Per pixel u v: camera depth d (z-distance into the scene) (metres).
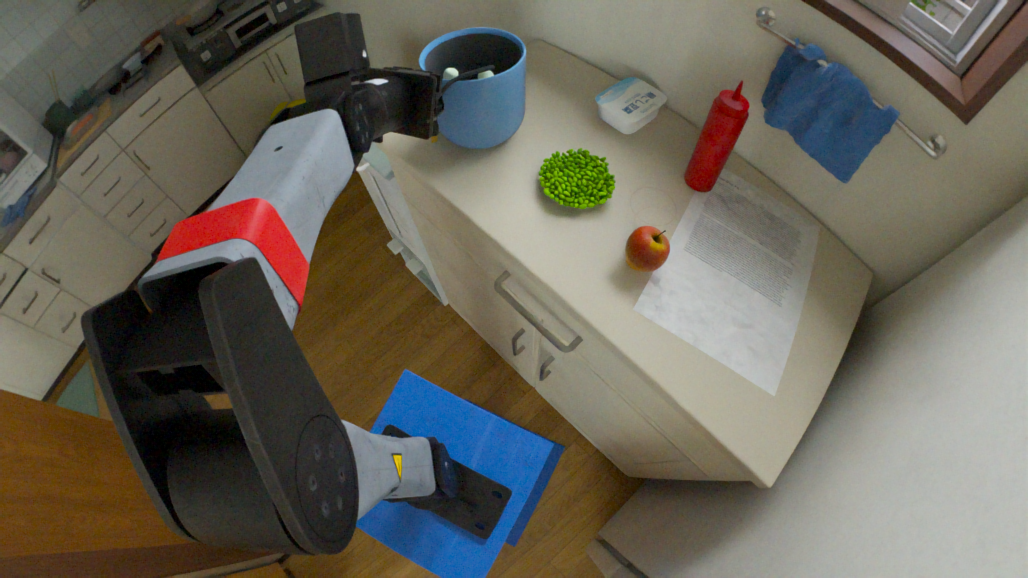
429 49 0.543
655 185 0.608
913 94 0.310
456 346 1.406
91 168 1.040
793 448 0.429
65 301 1.181
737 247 0.556
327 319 1.465
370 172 0.894
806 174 0.549
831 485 0.351
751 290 0.526
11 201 0.817
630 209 0.590
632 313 0.520
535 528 1.141
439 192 0.617
